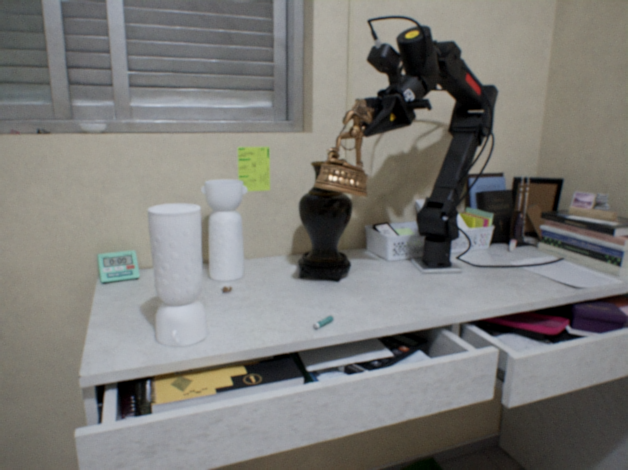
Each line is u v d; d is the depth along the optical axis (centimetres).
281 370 68.4
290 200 113.7
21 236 94.6
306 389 62.7
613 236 102.4
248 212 110.6
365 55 112.1
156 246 66.0
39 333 100.0
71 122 98.6
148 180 101.0
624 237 101.8
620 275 101.5
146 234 103.4
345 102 113.0
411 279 99.0
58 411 105.2
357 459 140.0
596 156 121.0
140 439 55.6
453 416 150.4
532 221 132.2
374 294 90.4
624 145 113.7
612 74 115.1
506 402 73.6
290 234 115.7
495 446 160.2
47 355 101.6
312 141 112.3
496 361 74.1
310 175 114.1
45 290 98.5
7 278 95.4
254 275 100.6
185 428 57.4
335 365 75.7
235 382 65.2
